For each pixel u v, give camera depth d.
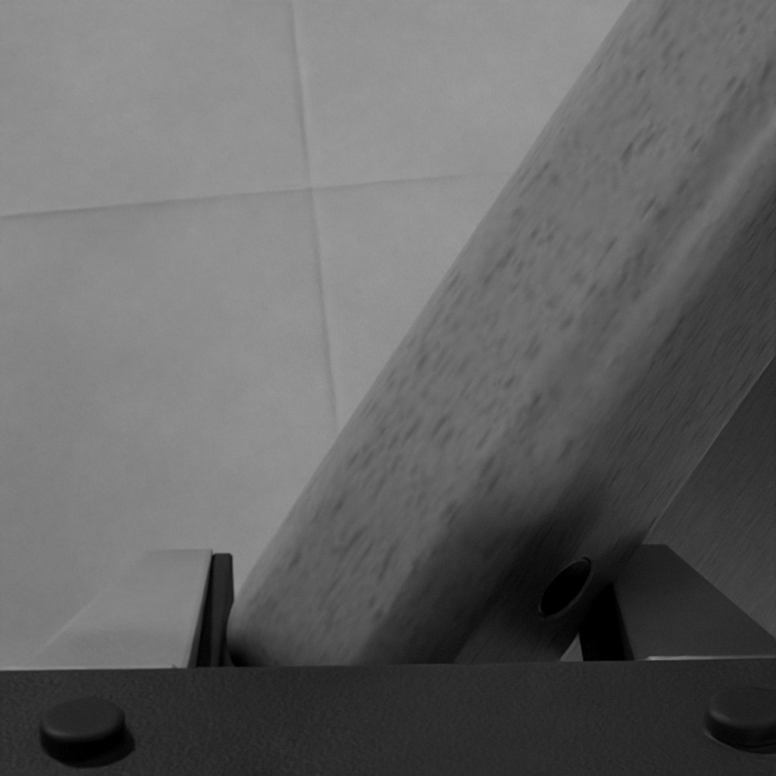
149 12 0.594
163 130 0.573
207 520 0.514
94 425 0.524
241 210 0.561
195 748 0.155
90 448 0.520
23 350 0.533
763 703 0.162
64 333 0.537
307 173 0.570
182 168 0.567
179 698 0.161
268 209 0.562
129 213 0.557
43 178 0.561
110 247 0.551
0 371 0.529
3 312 0.538
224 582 0.214
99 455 0.520
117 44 0.586
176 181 0.564
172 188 0.563
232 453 0.524
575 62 0.599
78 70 0.580
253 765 0.154
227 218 0.560
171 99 0.578
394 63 0.592
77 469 0.517
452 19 0.603
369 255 0.558
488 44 0.599
